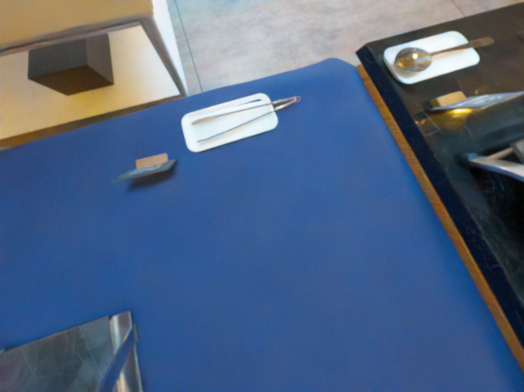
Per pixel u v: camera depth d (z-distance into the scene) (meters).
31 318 0.303
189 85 1.293
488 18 0.427
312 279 0.325
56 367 0.275
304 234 0.345
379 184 0.368
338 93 0.419
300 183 0.372
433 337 0.301
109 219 0.348
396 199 0.359
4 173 0.356
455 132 0.344
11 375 0.271
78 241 0.337
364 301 0.316
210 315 0.308
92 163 0.376
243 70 1.333
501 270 0.283
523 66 0.390
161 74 1.063
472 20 0.424
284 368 0.289
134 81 1.048
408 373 0.288
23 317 0.303
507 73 0.384
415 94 0.366
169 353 0.293
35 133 1.180
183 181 0.370
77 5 0.358
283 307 0.313
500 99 0.286
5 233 0.338
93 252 0.332
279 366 0.290
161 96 1.024
